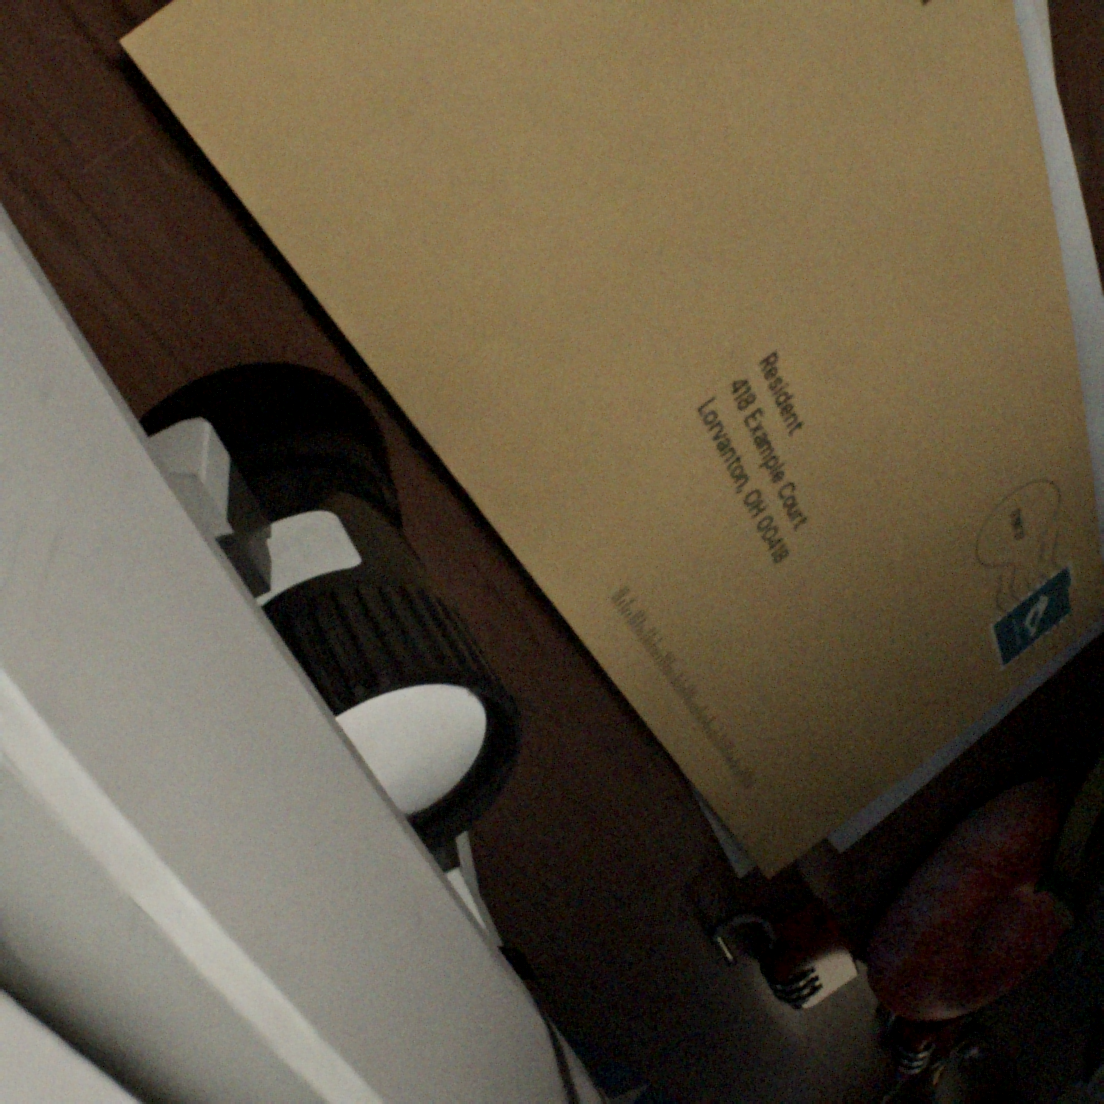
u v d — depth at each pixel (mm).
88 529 69
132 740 64
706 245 177
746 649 240
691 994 340
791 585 235
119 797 60
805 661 252
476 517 196
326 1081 71
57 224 139
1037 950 380
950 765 327
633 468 197
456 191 154
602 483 196
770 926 314
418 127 146
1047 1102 686
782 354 197
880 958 363
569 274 169
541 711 233
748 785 271
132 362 154
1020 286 212
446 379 170
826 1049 423
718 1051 377
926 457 230
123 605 70
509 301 167
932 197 191
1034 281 213
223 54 129
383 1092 74
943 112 181
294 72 135
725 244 178
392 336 162
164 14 124
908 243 195
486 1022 102
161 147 139
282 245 146
